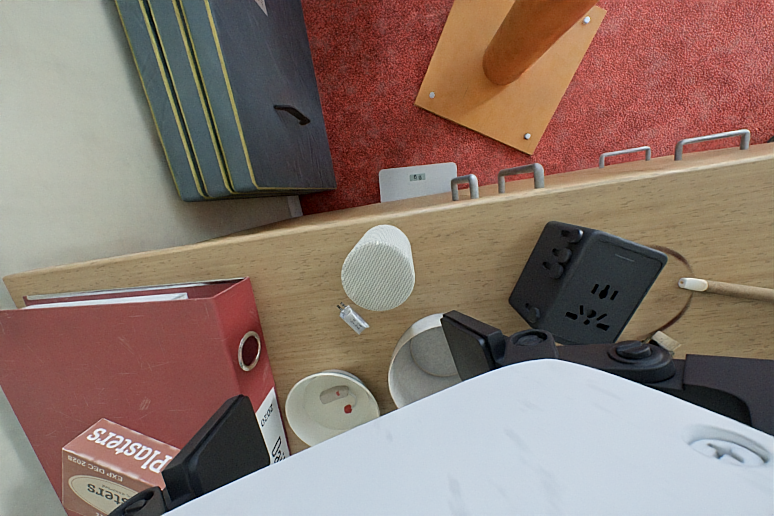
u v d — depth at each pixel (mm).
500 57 794
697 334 230
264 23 598
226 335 210
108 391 236
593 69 909
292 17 800
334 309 250
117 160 420
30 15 340
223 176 472
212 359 212
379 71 960
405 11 910
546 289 188
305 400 272
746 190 201
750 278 216
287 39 731
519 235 221
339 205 1087
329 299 248
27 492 282
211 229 600
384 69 957
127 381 230
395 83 965
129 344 219
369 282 161
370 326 252
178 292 256
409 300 243
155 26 423
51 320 224
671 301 225
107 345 223
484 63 901
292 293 250
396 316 247
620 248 164
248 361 269
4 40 313
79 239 357
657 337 213
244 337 230
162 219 483
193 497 68
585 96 930
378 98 981
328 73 974
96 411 244
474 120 963
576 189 210
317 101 946
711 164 200
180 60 431
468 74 930
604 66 905
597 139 959
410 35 926
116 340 220
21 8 332
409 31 923
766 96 891
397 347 204
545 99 931
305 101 811
